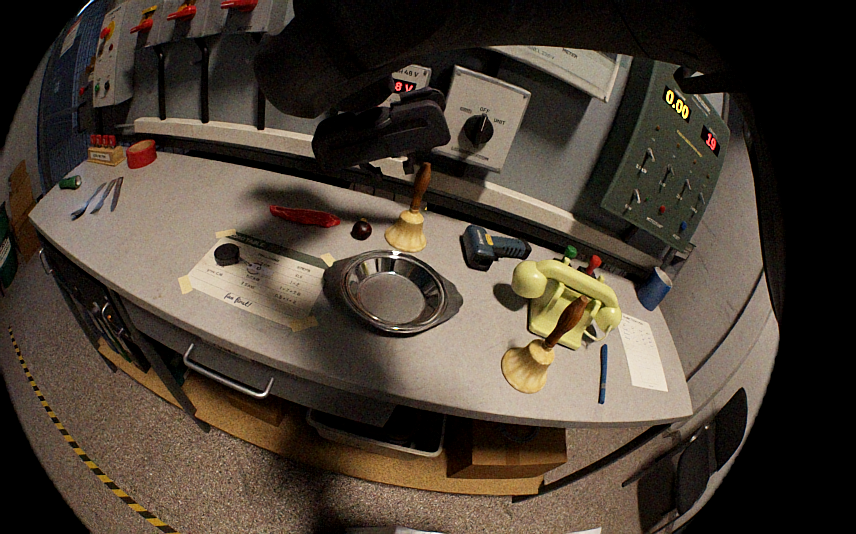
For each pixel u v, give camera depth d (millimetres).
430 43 116
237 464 882
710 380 902
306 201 646
